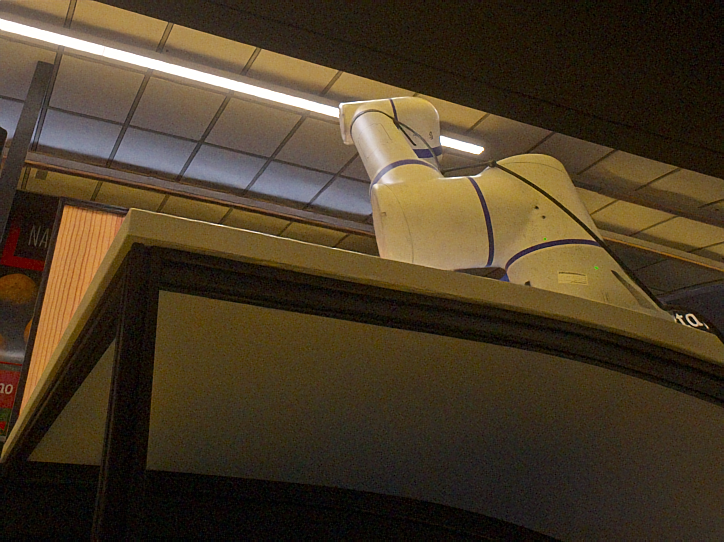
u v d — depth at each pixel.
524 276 0.894
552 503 1.509
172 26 3.448
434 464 1.365
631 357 0.725
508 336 0.679
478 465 1.339
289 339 0.790
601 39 0.227
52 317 1.709
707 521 1.304
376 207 1.031
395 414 1.069
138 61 3.429
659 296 6.030
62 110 4.028
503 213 0.937
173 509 1.553
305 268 0.631
